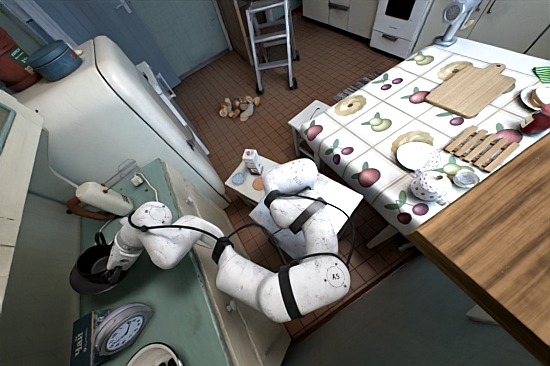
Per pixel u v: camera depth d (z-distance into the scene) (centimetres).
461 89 82.5
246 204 169.0
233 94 254.1
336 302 119.7
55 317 56.9
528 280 10.2
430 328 40.7
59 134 70.1
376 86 97.2
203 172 121.8
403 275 95.7
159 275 62.7
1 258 32.4
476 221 12.0
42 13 190.9
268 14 308.9
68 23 201.4
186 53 288.0
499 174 13.0
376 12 202.3
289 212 50.1
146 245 39.2
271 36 195.6
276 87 239.0
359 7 214.4
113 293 63.6
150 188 82.9
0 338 45.7
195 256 65.1
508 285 10.3
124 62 81.6
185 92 286.6
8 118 48.9
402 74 97.1
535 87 74.8
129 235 40.7
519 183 12.4
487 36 145.6
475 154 68.3
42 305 55.9
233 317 61.7
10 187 40.0
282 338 94.5
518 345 24.9
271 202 52.1
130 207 78.0
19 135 49.0
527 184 12.3
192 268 61.1
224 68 292.8
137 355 47.3
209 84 281.0
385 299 79.2
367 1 203.8
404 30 184.3
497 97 78.4
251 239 152.5
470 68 86.6
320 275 35.8
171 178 87.9
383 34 202.3
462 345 30.9
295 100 218.9
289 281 33.6
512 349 25.0
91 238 77.4
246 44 250.5
